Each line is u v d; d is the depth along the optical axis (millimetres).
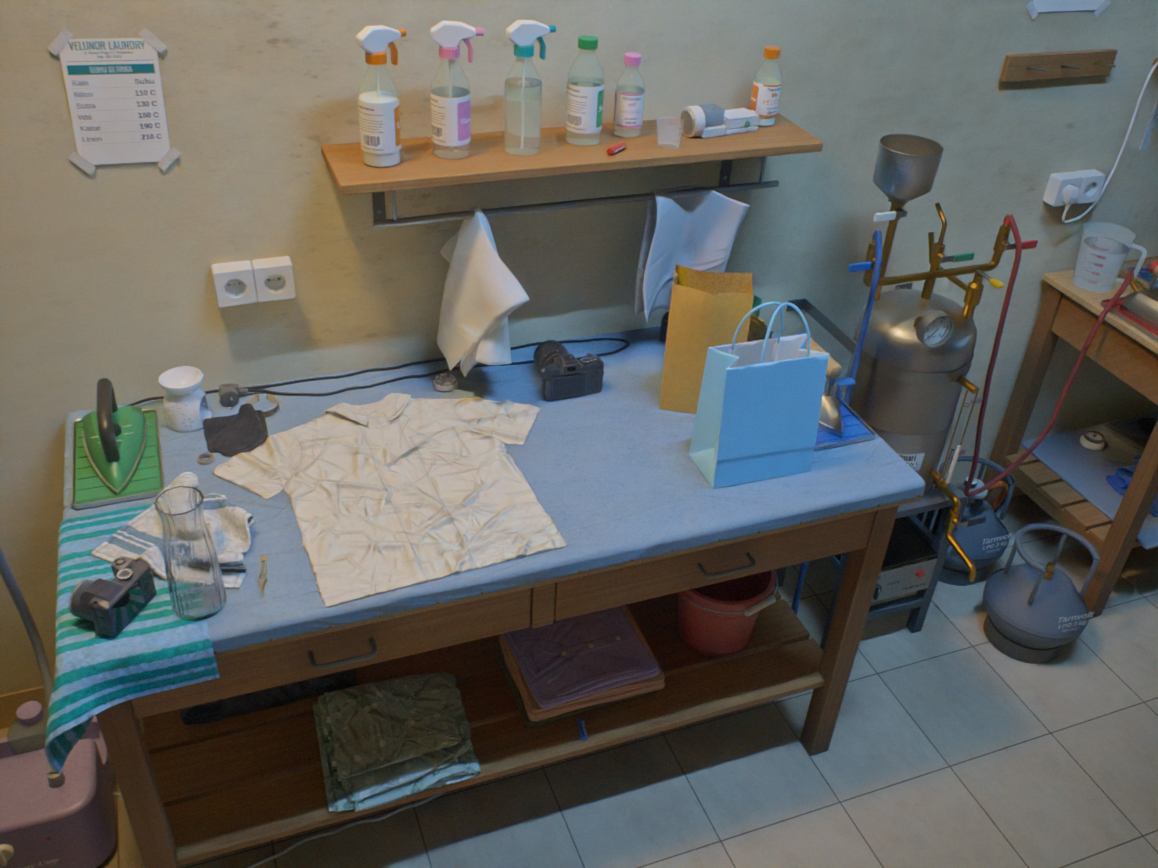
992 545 2884
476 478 1912
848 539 2044
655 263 2132
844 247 2509
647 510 1867
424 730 2070
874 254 2194
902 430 2383
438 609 1751
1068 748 2511
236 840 1934
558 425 2069
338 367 2197
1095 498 2914
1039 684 2675
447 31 1784
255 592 1649
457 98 1830
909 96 2333
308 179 1953
